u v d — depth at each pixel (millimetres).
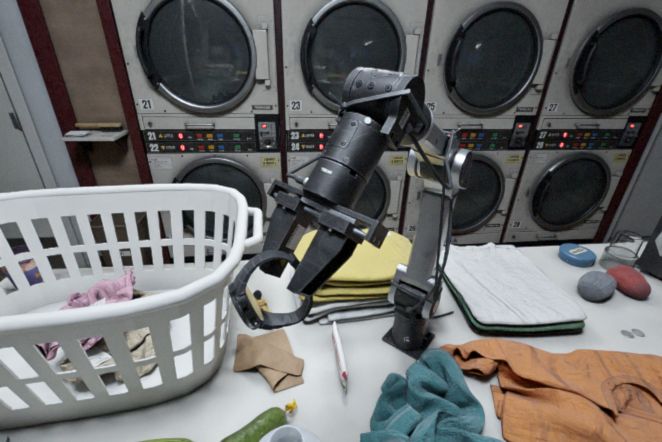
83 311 422
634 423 556
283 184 375
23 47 1767
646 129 2410
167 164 2114
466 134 2261
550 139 2364
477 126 2250
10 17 1704
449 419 531
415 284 670
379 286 779
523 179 2486
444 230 632
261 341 702
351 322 798
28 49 1773
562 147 2403
